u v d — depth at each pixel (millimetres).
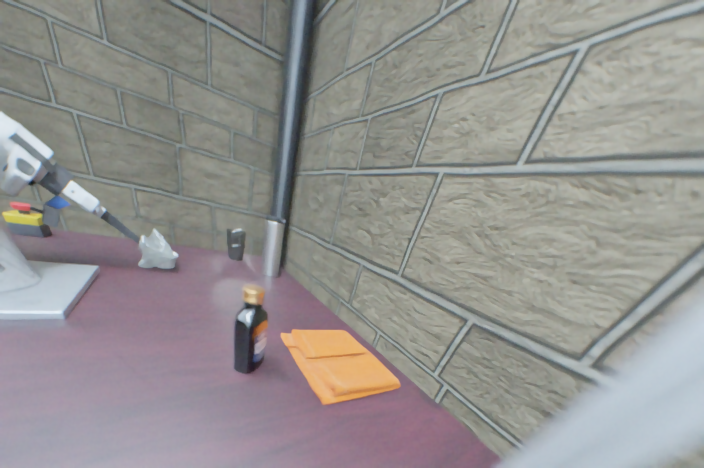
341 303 982
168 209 1519
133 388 308
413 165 625
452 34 514
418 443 336
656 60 298
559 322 395
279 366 418
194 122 1342
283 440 291
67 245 693
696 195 281
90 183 1316
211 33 1187
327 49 940
